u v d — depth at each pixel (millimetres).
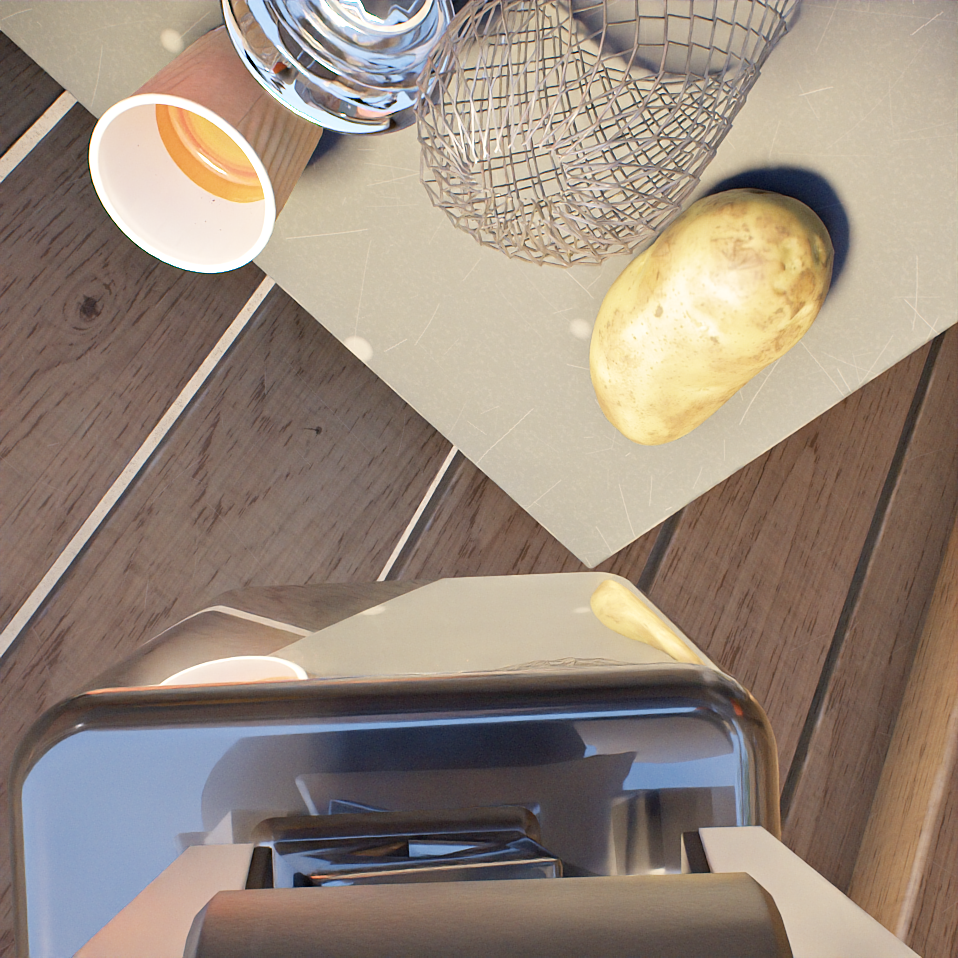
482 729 262
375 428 901
